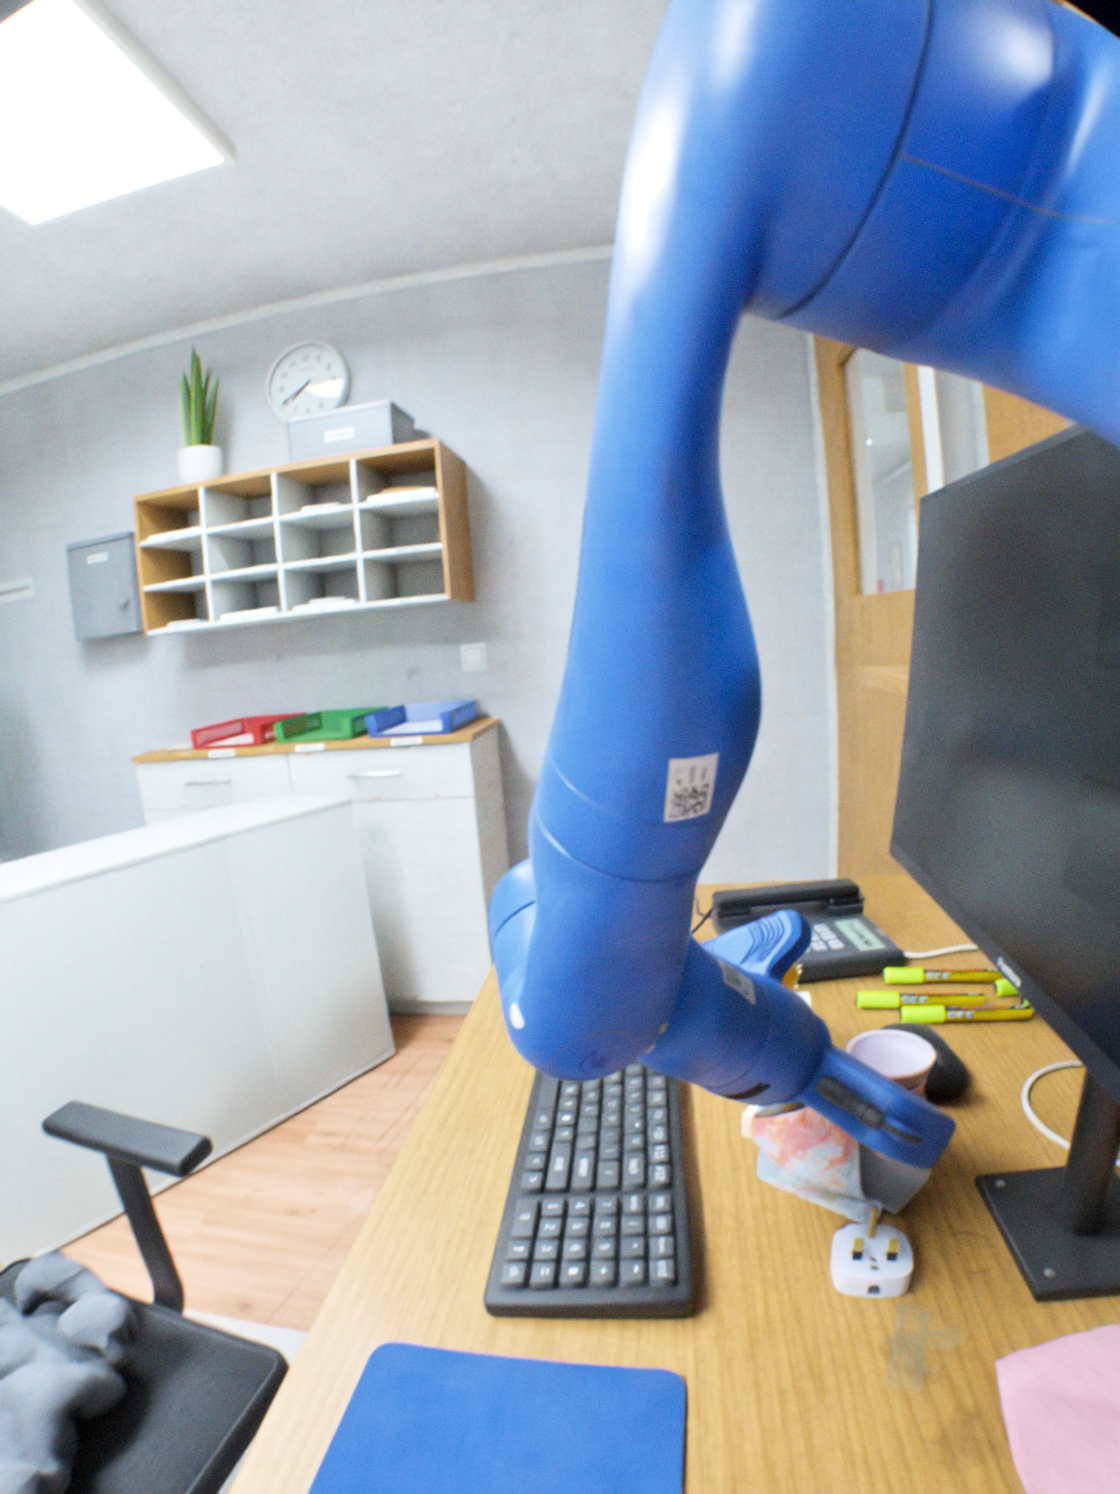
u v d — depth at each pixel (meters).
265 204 1.707
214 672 2.636
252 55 1.184
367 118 1.420
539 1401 0.367
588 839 0.259
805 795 2.438
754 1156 0.576
